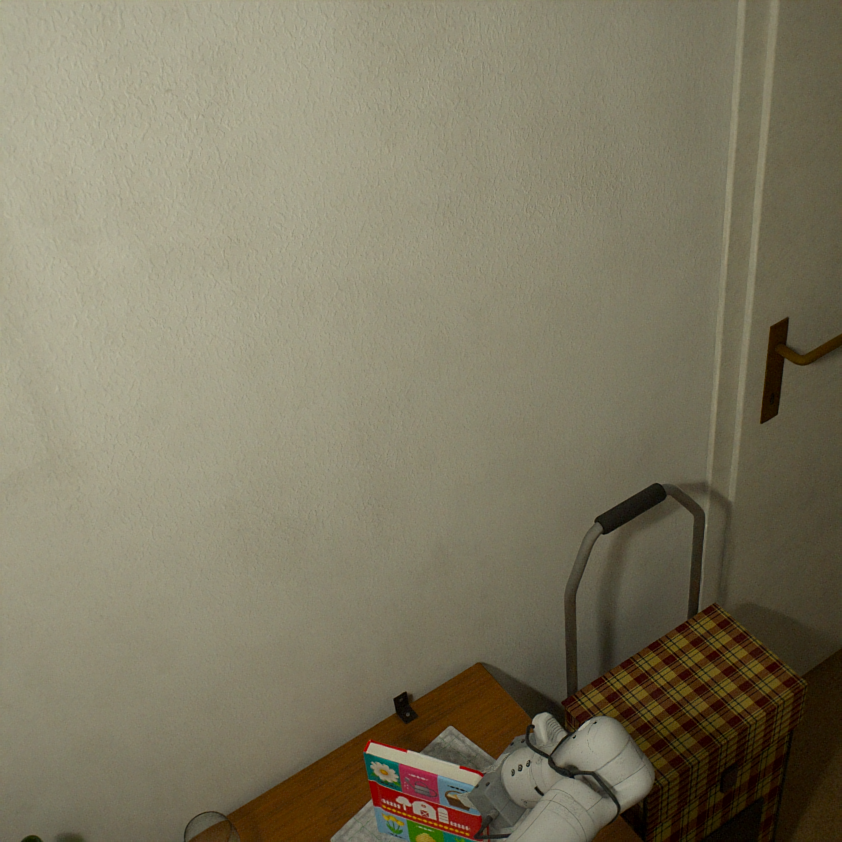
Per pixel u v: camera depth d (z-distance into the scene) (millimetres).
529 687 2297
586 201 1721
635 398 2017
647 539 2256
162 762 1840
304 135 1415
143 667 1715
